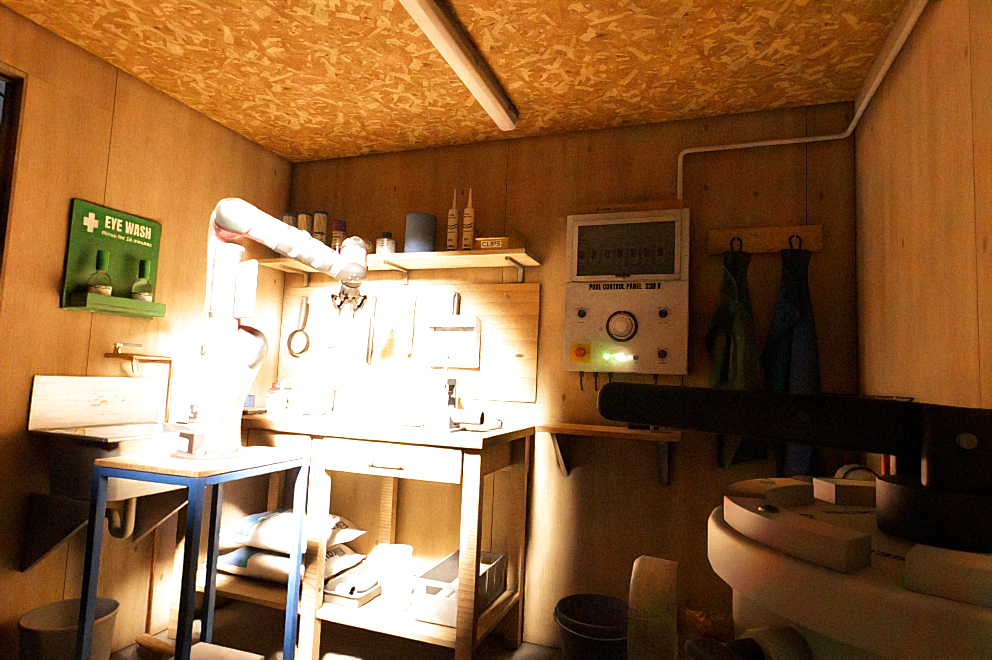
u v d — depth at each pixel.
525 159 2.549
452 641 1.859
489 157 2.611
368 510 2.655
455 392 2.078
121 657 2.093
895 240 1.637
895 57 1.577
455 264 2.532
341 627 2.415
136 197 2.179
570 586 2.304
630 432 2.046
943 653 0.207
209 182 2.499
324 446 2.066
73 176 1.961
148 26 1.844
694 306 2.241
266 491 2.847
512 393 2.451
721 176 2.252
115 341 2.108
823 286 2.092
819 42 1.778
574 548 2.313
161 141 2.276
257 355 1.638
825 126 2.140
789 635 0.258
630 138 2.393
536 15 1.705
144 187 2.209
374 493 2.653
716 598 2.117
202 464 1.450
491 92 2.056
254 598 2.143
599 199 2.414
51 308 1.900
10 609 1.797
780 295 2.048
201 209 2.461
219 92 2.268
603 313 2.231
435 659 2.177
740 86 2.057
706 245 2.247
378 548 2.540
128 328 2.155
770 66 1.921
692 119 2.312
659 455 2.234
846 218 2.087
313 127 2.558
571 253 2.299
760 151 2.211
